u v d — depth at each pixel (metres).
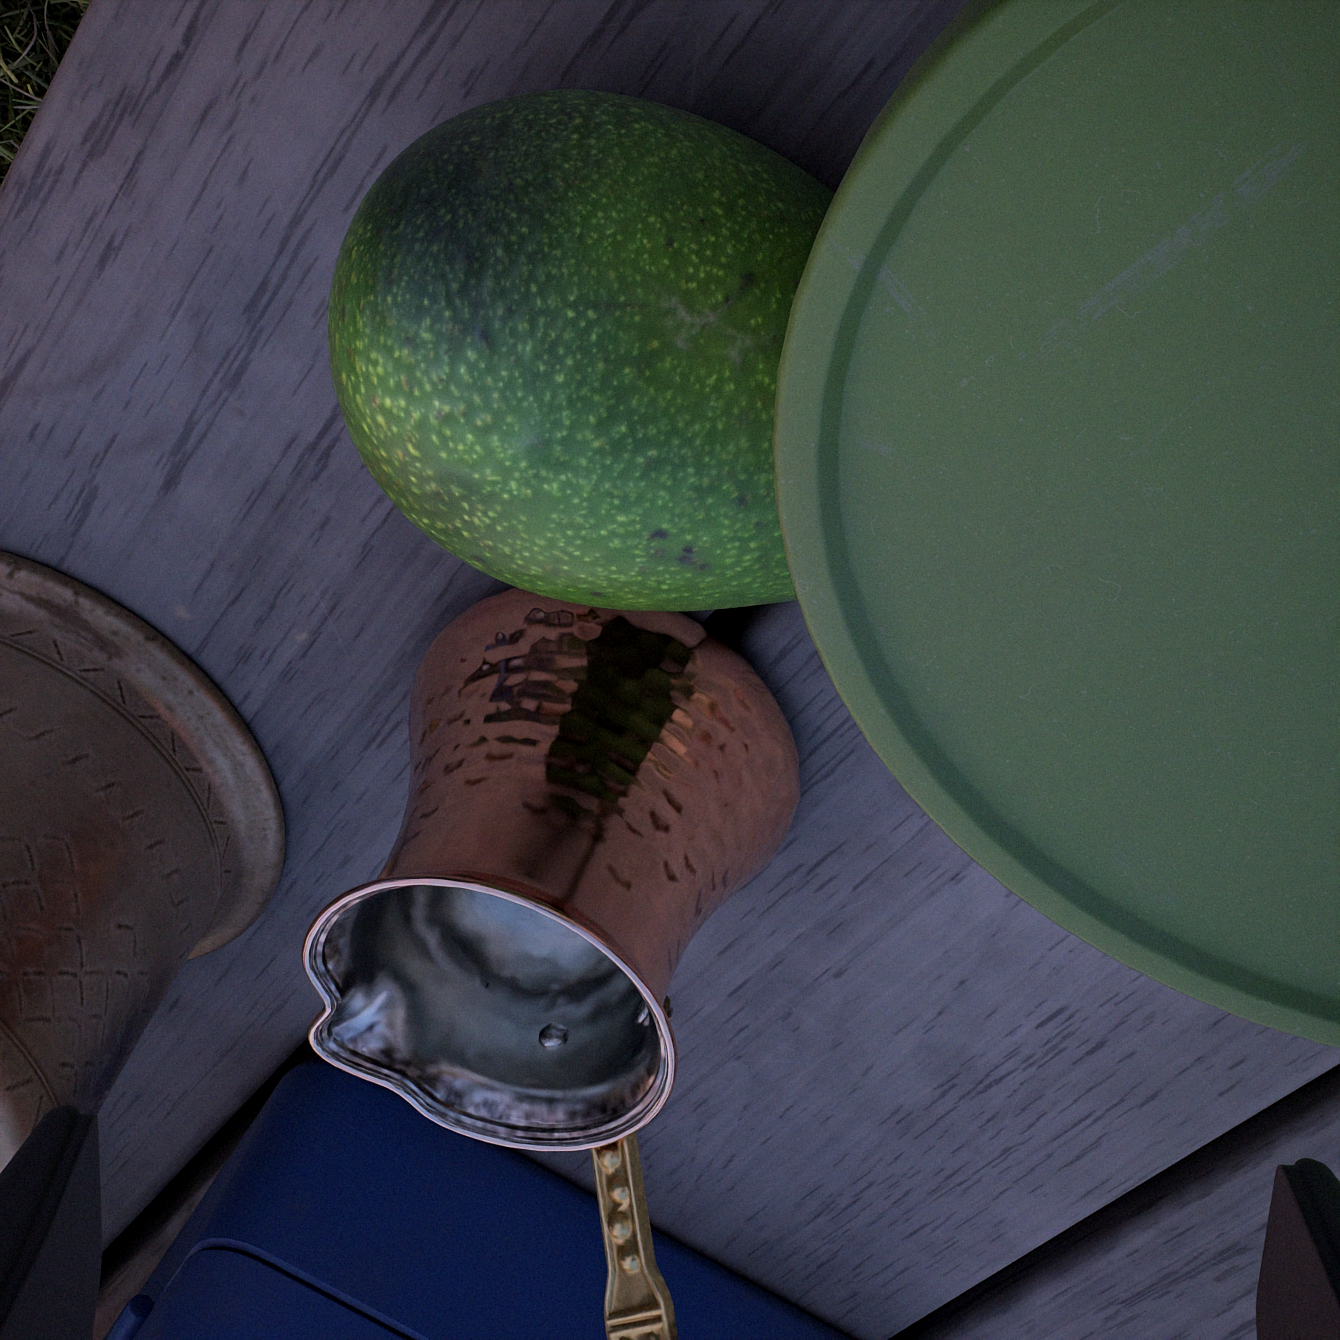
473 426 0.325
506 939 0.450
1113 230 0.229
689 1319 0.542
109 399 0.438
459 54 0.372
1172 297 0.232
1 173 1.381
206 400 0.432
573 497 0.329
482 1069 0.429
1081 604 0.259
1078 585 0.257
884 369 0.246
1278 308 0.230
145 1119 0.587
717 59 0.360
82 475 0.453
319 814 0.497
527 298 0.321
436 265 0.324
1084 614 0.260
